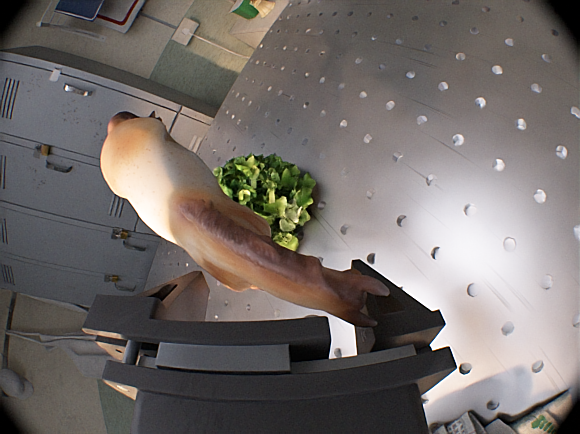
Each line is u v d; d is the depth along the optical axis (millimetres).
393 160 263
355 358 66
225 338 66
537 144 143
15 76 396
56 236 822
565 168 121
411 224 235
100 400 969
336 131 333
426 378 53
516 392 115
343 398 53
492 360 144
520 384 116
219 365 62
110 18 682
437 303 199
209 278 515
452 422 148
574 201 113
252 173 323
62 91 555
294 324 69
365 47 318
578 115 108
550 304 118
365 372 55
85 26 687
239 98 595
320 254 314
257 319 377
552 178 132
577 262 104
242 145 521
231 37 1104
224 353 65
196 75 1156
